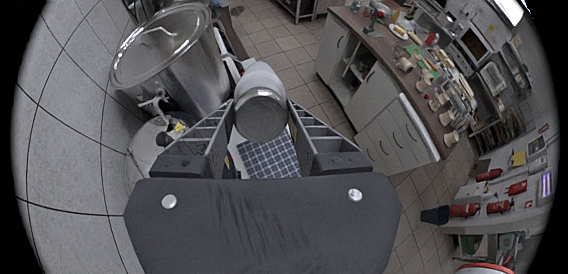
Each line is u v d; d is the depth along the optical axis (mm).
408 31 1211
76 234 101
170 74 335
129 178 305
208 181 58
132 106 500
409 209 1488
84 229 131
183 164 69
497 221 547
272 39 2181
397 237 1384
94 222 170
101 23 265
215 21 1075
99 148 269
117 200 281
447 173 1643
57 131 116
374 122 1260
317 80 1958
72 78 166
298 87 1907
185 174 66
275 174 683
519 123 726
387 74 982
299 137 117
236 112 135
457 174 1642
